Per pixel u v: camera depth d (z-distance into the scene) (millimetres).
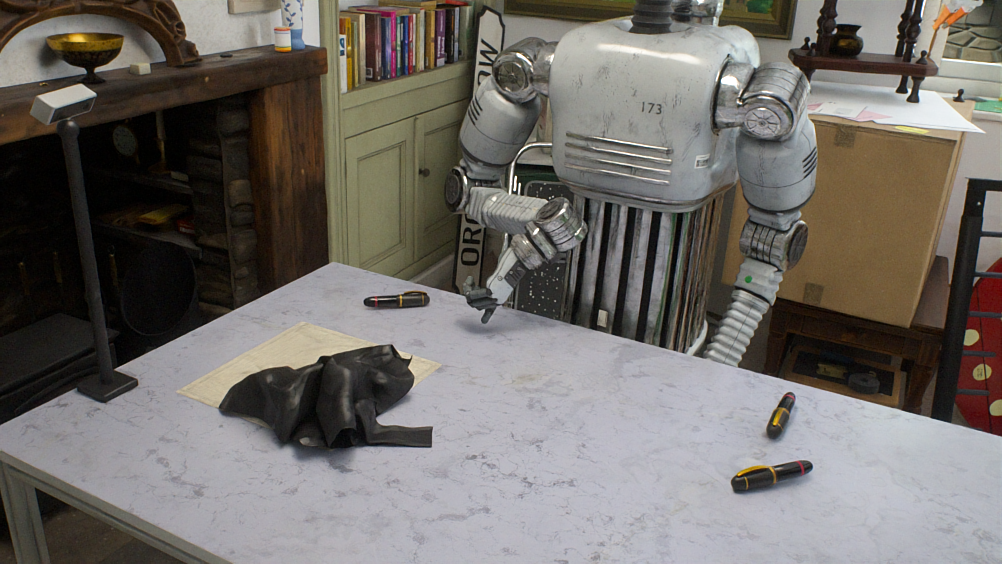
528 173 2908
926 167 2137
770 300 1501
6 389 1824
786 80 1287
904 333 2340
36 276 2381
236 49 2137
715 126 1365
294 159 2234
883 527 1018
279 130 2157
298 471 1075
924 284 2506
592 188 1454
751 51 1453
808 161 1352
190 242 2278
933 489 1092
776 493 1072
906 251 2225
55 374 1933
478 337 1439
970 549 986
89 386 1220
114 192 2478
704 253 1578
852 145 2212
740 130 1378
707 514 1028
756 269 1492
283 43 2118
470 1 3247
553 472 1095
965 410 2429
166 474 1058
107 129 2415
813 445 1176
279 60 2082
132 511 991
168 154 2462
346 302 1548
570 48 1397
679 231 1480
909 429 1223
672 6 1484
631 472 1101
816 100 2486
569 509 1027
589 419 1215
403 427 1171
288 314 1492
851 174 2236
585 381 1316
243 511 999
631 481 1083
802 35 2898
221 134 2077
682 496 1059
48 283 2423
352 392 1109
